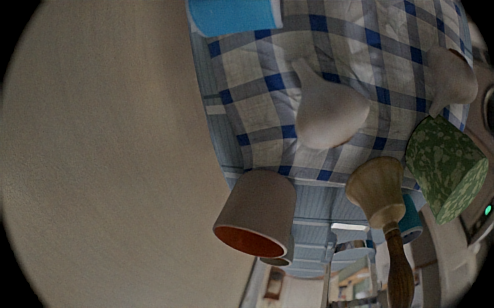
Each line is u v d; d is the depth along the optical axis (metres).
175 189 0.238
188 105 0.254
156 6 0.130
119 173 0.139
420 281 0.338
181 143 0.248
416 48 0.062
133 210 0.156
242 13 0.070
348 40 0.089
